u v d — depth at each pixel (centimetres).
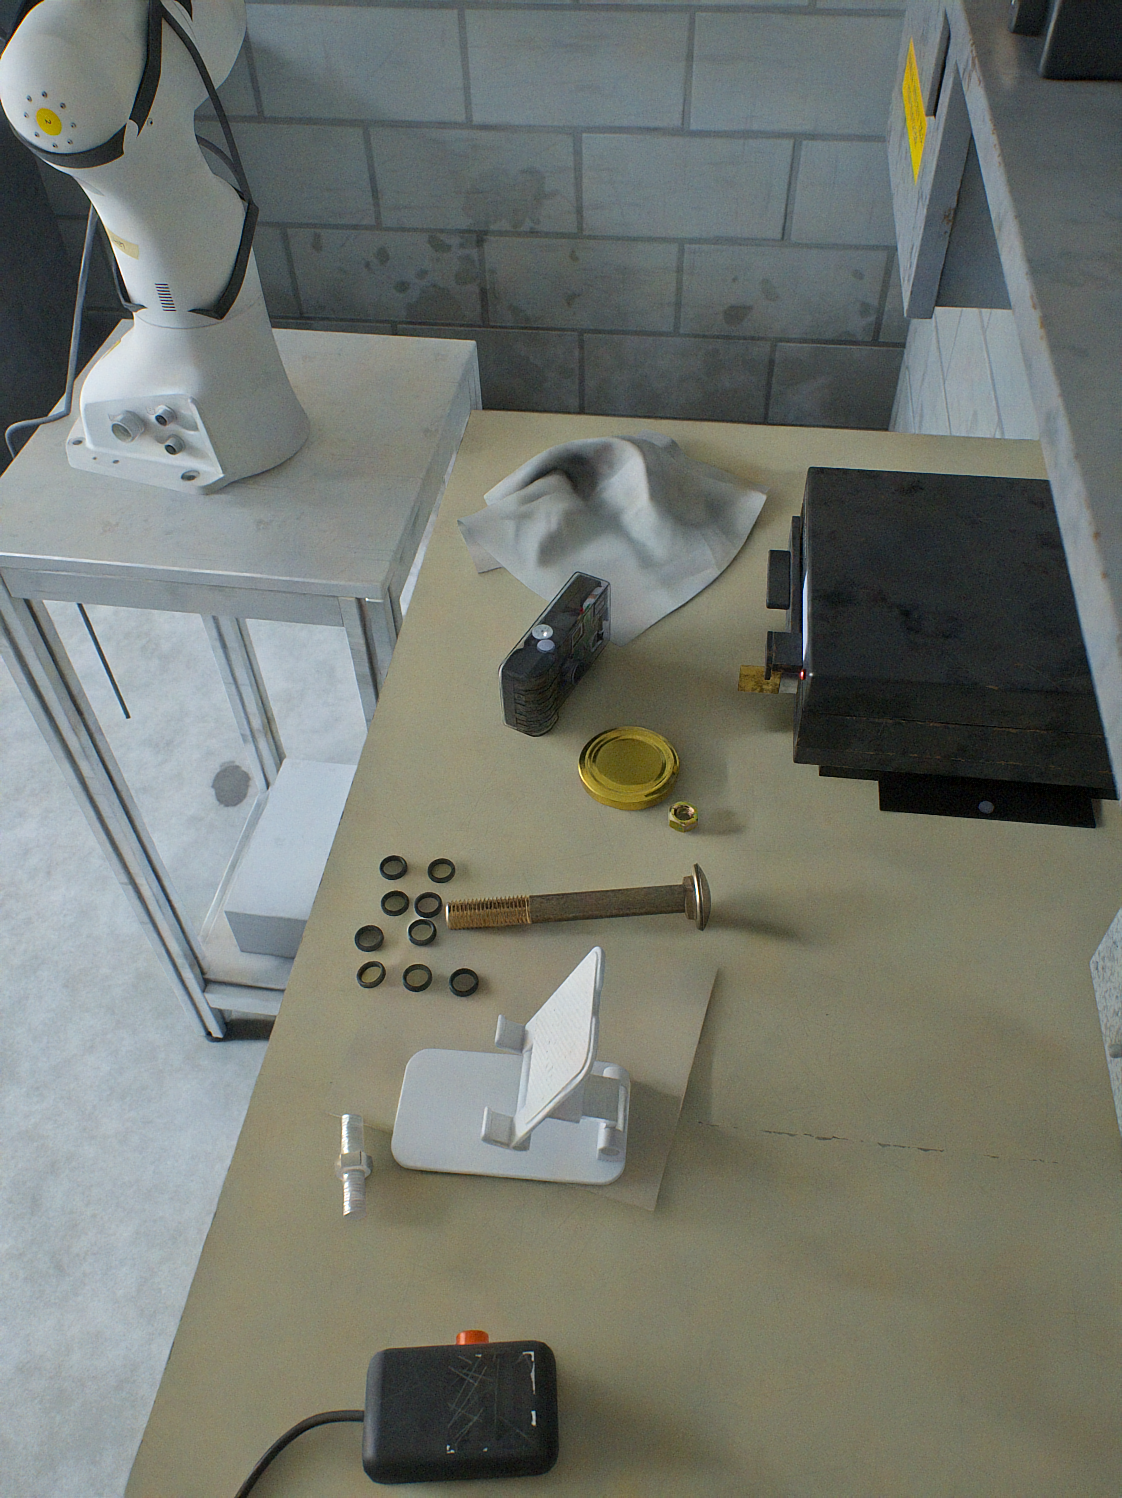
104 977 178.4
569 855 79.6
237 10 94.4
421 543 243.3
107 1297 148.4
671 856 79.3
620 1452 56.7
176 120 87.6
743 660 91.2
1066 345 41.3
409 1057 69.9
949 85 126.2
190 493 109.3
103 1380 142.2
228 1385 58.9
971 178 132.7
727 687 89.4
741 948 74.6
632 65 216.9
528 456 109.1
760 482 105.8
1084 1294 60.8
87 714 123.8
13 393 242.6
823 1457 56.3
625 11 210.7
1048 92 55.6
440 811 82.3
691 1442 56.9
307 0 215.9
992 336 169.1
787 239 236.9
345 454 112.7
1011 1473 55.7
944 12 126.2
